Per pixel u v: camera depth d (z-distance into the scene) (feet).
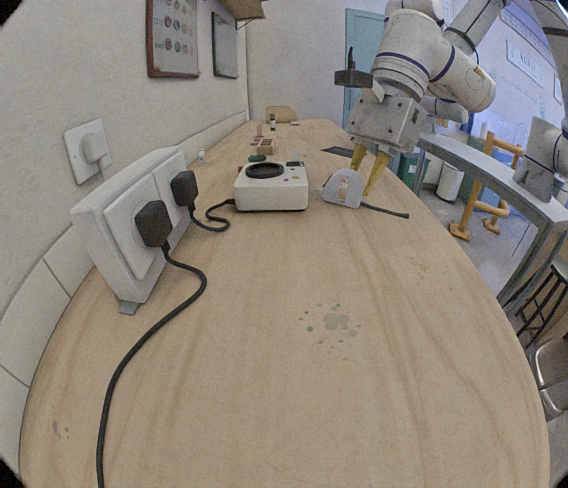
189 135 1.932
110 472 0.204
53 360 0.412
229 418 0.420
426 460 0.283
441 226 1.074
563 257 2.127
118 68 0.762
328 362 0.549
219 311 0.686
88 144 0.668
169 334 0.603
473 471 0.198
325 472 0.309
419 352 0.542
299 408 0.448
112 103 0.826
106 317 0.618
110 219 0.487
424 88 0.829
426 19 0.592
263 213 1.170
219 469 0.306
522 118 5.628
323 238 0.992
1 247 0.288
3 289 0.282
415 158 6.815
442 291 0.719
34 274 0.449
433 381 0.460
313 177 1.572
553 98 3.954
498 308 0.611
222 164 1.886
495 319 0.576
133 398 0.415
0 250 0.283
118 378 0.451
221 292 0.750
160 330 0.610
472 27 0.681
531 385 0.319
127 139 1.047
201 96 2.061
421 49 0.694
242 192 1.087
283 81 4.301
